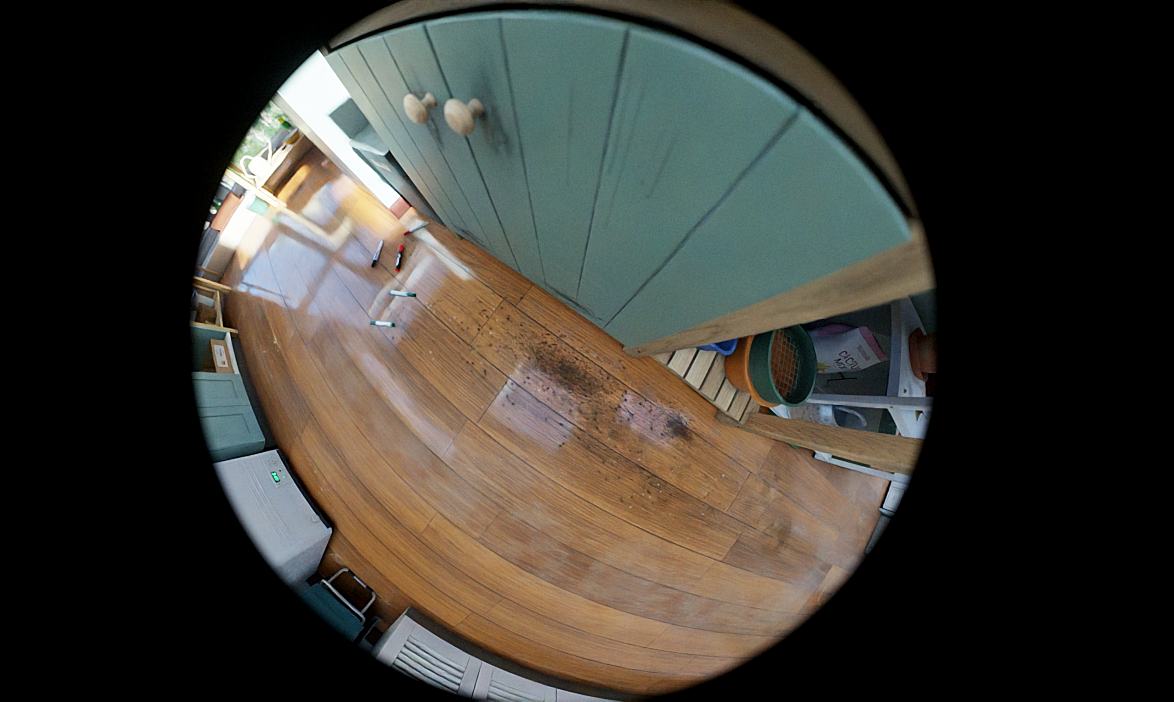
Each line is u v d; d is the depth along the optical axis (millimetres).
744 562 518
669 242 178
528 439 632
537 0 54
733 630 423
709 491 595
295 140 714
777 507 564
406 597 471
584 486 605
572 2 52
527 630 466
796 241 92
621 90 85
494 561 540
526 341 686
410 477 592
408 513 562
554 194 217
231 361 535
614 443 632
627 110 95
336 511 533
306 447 579
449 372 664
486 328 692
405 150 289
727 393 515
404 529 547
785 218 87
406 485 585
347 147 406
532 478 608
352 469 580
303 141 887
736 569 513
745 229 115
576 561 547
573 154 152
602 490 603
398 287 717
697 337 308
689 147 95
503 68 97
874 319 352
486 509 582
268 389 615
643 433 638
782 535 533
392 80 133
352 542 509
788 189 74
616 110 98
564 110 115
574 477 611
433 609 467
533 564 542
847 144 95
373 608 431
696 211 132
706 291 198
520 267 551
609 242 239
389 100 169
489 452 621
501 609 489
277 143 764
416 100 132
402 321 693
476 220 431
